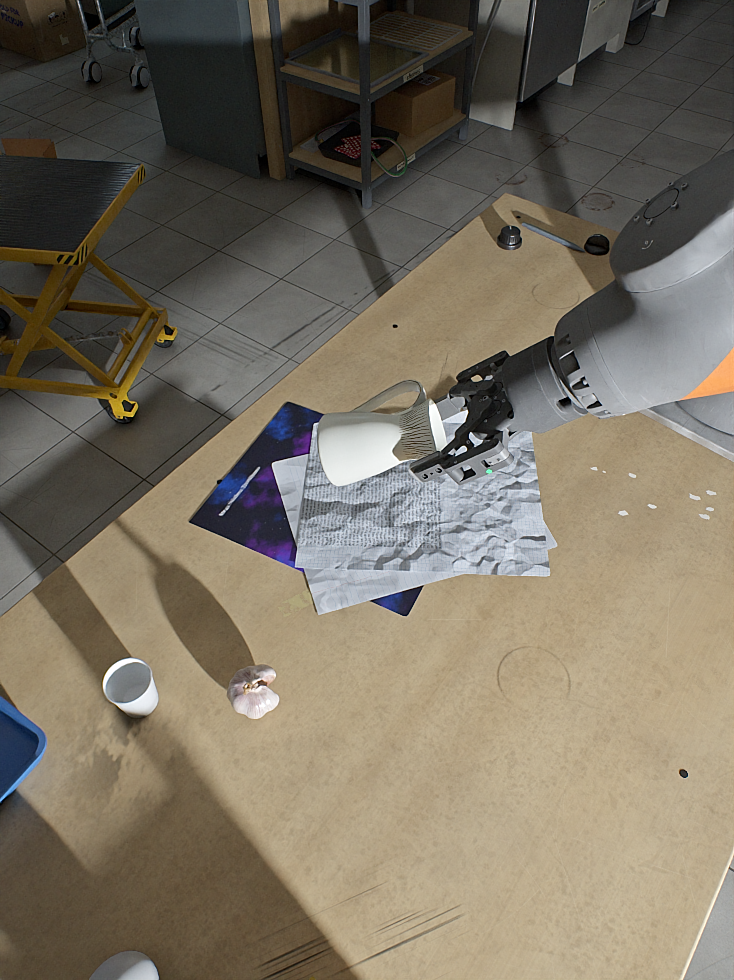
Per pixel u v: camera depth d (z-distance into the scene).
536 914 0.657
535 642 0.830
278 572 0.896
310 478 0.987
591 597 0.866
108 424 2.266
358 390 1.099
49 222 1.838
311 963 0.636
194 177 3.239
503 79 3.336
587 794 0.723
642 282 0.508
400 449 0.698
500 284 1.262
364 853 0.692
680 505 0.951
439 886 0.673
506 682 0.800
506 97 3.384
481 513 0.946
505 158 3.303
